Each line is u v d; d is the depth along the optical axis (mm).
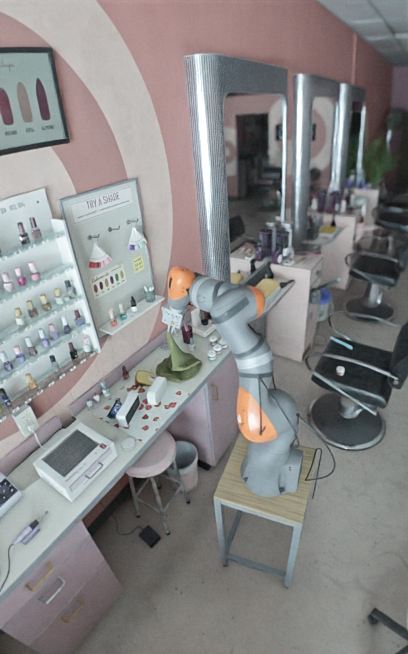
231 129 1988
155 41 1506
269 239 2829
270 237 2838
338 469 2189
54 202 1298
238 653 1375
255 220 2527
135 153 1587
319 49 3244
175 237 1985
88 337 1541
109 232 1549
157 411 1594
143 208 1716
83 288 1492
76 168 1343
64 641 1242
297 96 2912
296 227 3517
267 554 1773
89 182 1412
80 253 1441
